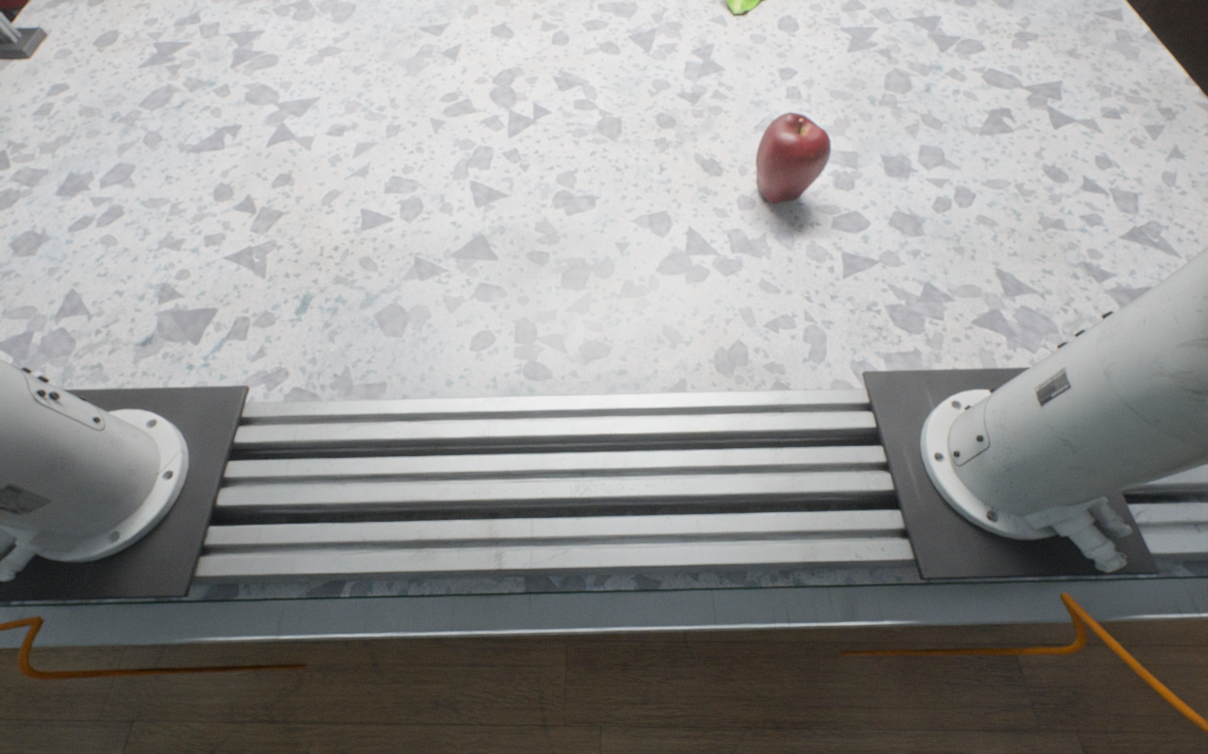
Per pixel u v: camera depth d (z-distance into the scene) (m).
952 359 0.534
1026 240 0.602
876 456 0.446
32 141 0.691
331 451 0.479
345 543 0.420
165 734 1.022
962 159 0.662
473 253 0.601
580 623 0.430
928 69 0.743
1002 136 0.680
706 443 0.481
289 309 0.568
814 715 1.027
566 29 0.793
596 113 0.707
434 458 0.449
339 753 1.006
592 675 1.060
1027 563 0.401
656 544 0.422
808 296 0.570
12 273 0.593
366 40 0.784
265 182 0.654
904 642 1.082
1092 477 0.333
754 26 0.792
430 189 0.646
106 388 0.475
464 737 1.015
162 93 0.733
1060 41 0.769
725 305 0.566
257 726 1.026
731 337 0.548
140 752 1.009
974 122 0.692
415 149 0.678
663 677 1.058
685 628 0.428
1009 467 0.374
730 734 1.014
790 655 1.073
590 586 0.440
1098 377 0.301
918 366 0.531
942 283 0.576
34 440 0.333
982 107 0.706
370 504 0.436
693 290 0.575
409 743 1.012
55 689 1.058
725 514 0.427
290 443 0.459
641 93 0.724
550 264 0.593
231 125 0.702
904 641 1.083
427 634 0.428
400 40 0.784
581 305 0.567
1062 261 0.588
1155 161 0.657
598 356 0.539
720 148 0.674
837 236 0.607
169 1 0.835
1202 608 0.431
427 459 0.448
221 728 1.025
